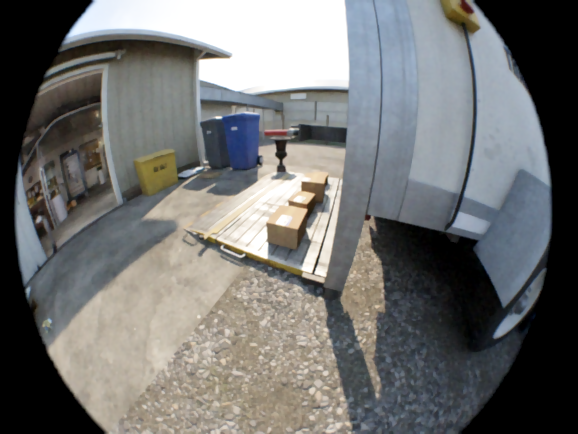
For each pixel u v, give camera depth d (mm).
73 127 1471
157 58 1463
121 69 969
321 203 1457
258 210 1351
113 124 1244
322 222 1176
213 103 5287
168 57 1647
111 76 867
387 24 184
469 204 258
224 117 2393
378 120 325
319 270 780
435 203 323
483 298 199
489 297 167
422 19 118
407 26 158
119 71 951
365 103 322
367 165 386
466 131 201
